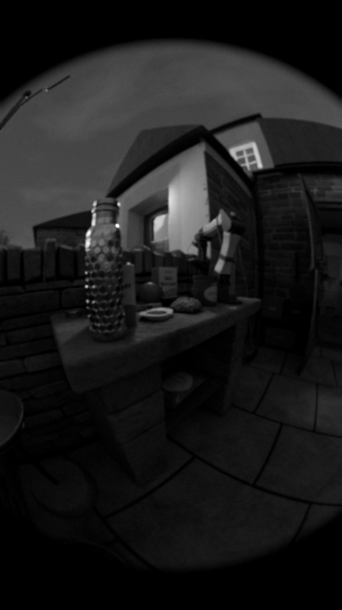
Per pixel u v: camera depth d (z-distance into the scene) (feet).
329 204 3.886
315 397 2.745
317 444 1.452
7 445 0.343
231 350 2.676
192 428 2.686
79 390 0.676
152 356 1.023
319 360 4.422
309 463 1.155
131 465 1.221
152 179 5.477
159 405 1.444
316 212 3.975
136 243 7.667
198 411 3.187
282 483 1.035
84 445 2.000
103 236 0.822
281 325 6.572
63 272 1.872
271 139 4.326
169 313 1.558
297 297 6.124
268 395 3.378
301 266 5.781
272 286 6.982
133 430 1.223
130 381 1.181
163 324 1.332
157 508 0.994
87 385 0.710
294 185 4.948
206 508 0.964
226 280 2.492
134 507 0.971
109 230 0.834
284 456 1.551
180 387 2.358
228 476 1.496
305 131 2.765
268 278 7.076
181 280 3.498
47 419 1.617
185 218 4.671
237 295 5.875
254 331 7.941
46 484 0.772
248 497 1.005
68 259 1.906
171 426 1.778
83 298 2.053
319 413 2.185
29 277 1.494
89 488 1.037
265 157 5.723
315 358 4.638
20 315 1.486
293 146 3.729
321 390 2.898
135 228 7.477
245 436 2.287
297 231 5.575
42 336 1.682
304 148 3.379
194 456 2.011
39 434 1.473
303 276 5.803
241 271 5.991
